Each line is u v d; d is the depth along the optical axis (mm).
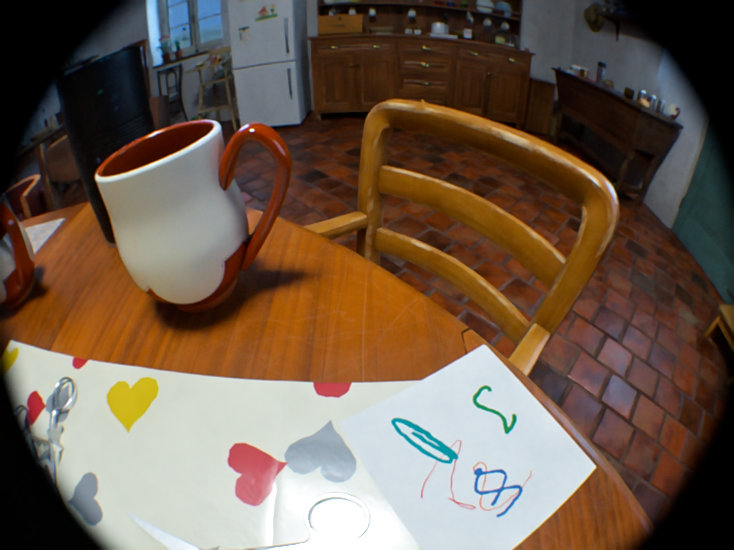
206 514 123
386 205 1796
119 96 200
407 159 2276
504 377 185
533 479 137
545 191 2006
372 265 266
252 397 176
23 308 218
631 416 853
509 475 140
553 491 130
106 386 170
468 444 155
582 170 299
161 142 192
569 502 124
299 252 273
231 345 204
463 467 146
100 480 121
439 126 429
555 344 1108
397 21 2667
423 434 161
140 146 181
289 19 2149
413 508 132
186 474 138
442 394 178
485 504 130
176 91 2984
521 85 2646
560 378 1001
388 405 174
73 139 197
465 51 2476
